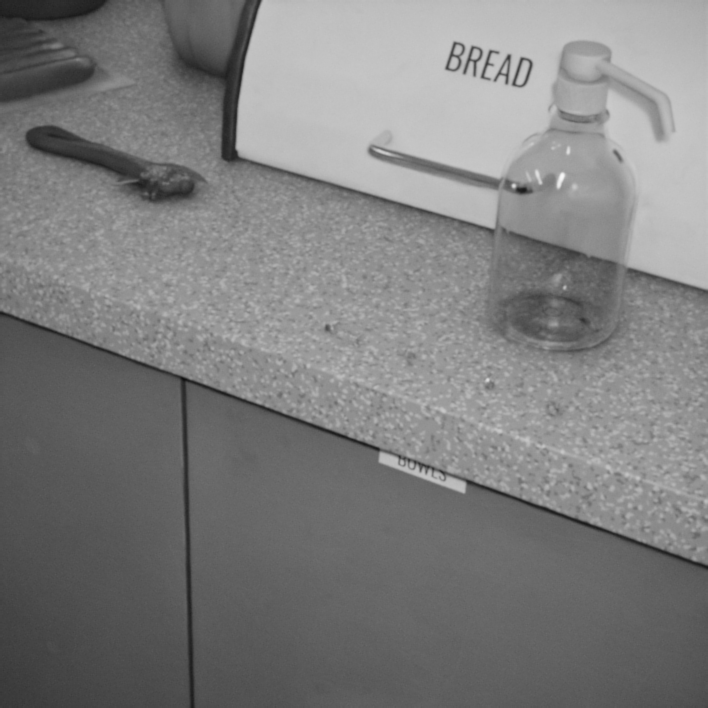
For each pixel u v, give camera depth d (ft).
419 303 2.906
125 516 3.381
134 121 3.609
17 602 3.767
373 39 3.201
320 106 3.268
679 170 2.926
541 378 2.691
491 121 3.089
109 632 3.625
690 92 2.924
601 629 2.815
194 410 3.100
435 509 2.886
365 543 3.028
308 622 3.233
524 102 3.058
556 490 2.542
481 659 3.016
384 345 2.766
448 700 3.124
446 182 3.174
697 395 2.665
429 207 3.234
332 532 3.062
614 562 2.722
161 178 3.223
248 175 3.374
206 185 3.320
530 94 3.053
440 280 2.990
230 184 3.329
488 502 2.809
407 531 2.952
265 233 3.132
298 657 3.306
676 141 2.927
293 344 2.755
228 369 2.805
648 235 2.989
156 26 4.191
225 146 3.409
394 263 3.043
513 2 3.107
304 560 3.145
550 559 2.797
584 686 2.907
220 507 3.202
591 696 2.910
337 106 3.249
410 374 2.684
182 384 3.093
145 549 3.401
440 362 2.723
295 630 3.268
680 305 2.945
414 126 3.173
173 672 3.570
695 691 2.769
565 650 2.887
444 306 2.900
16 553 3.668
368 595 3.096
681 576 2.659
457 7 3.143
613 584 2.748
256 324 2.811
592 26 3.030
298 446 2.995
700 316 2.911
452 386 2.656
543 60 3.049
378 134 3.173
